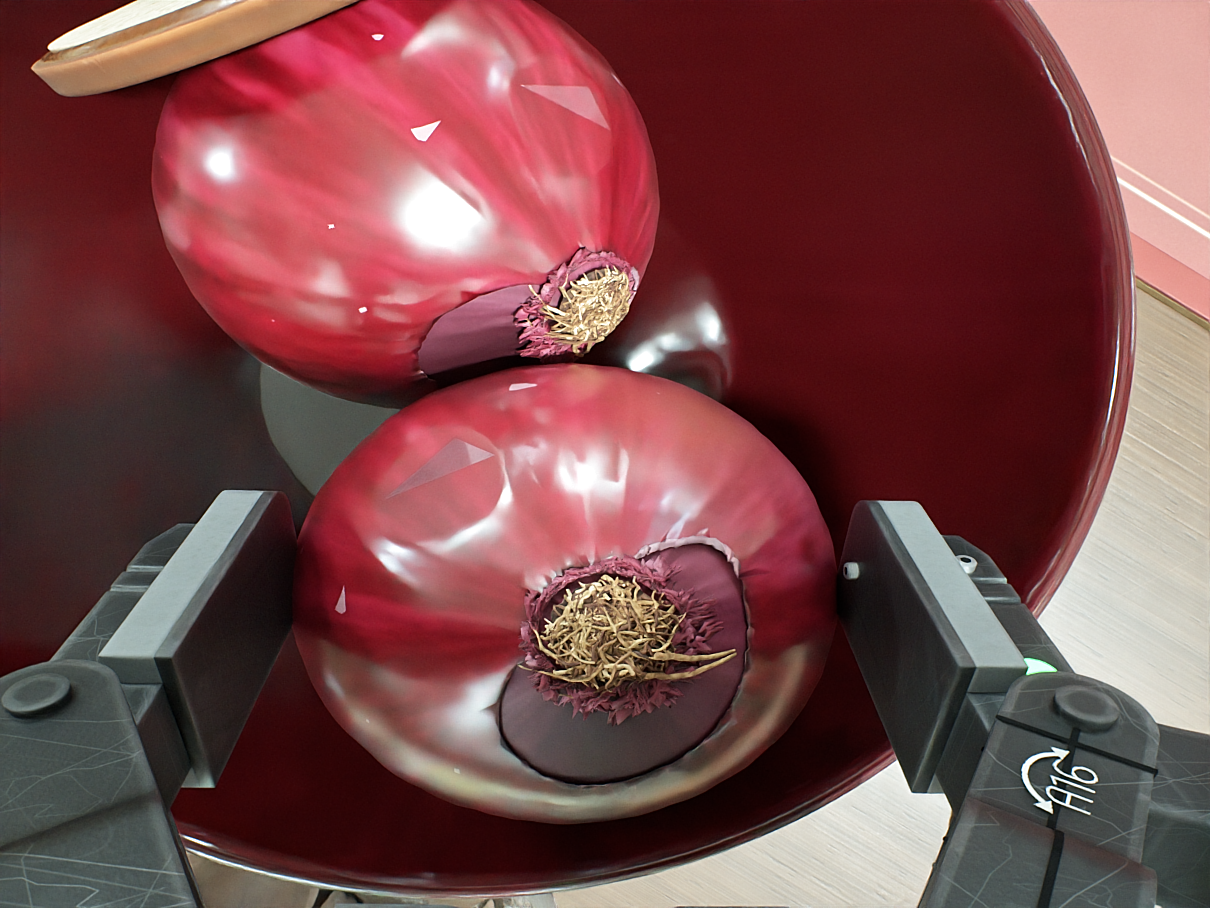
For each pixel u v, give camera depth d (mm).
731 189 175
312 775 154
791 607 112
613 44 165
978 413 148
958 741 90
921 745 95
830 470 170
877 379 165
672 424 114
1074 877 59
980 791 71
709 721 108
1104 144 124
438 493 108
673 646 98
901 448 160
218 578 96
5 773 70
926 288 156
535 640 97
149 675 86
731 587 106
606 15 161
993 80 132
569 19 163
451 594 101
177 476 180
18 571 156
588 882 134
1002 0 124
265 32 104
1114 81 199
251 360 190
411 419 119
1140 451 209
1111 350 127
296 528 188
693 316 187
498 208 116
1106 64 199
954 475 150
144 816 61
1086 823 69
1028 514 135
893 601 105
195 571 97
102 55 105
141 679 86
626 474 106
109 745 73
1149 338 207
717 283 184
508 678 100
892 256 160
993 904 57
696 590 103
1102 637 212
